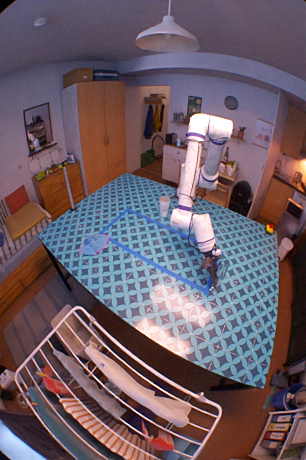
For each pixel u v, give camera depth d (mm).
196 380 1103
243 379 527
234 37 787
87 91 1662
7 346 954
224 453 489
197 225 837
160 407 376
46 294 1568
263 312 782
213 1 335
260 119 2015
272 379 946
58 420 291
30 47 537
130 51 1615
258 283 932
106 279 924
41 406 289
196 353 650
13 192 1688
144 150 4297
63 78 1526
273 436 392
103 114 2108
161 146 4943
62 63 1392
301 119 1656
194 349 665
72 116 1832
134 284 916
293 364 859
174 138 2978
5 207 1653
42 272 1779
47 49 777
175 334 722
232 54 1248
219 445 575
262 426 605
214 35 879
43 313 1393
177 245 1153
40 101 1488
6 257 1263
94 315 1508
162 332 728
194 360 626
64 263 971
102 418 439
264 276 970
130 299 847
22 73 950
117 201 1512
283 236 2301
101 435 291
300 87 985
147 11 569
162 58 1816
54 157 2144
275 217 2748
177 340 700
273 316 753
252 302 837
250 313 787
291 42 377
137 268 998
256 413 743
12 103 1097
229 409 849
